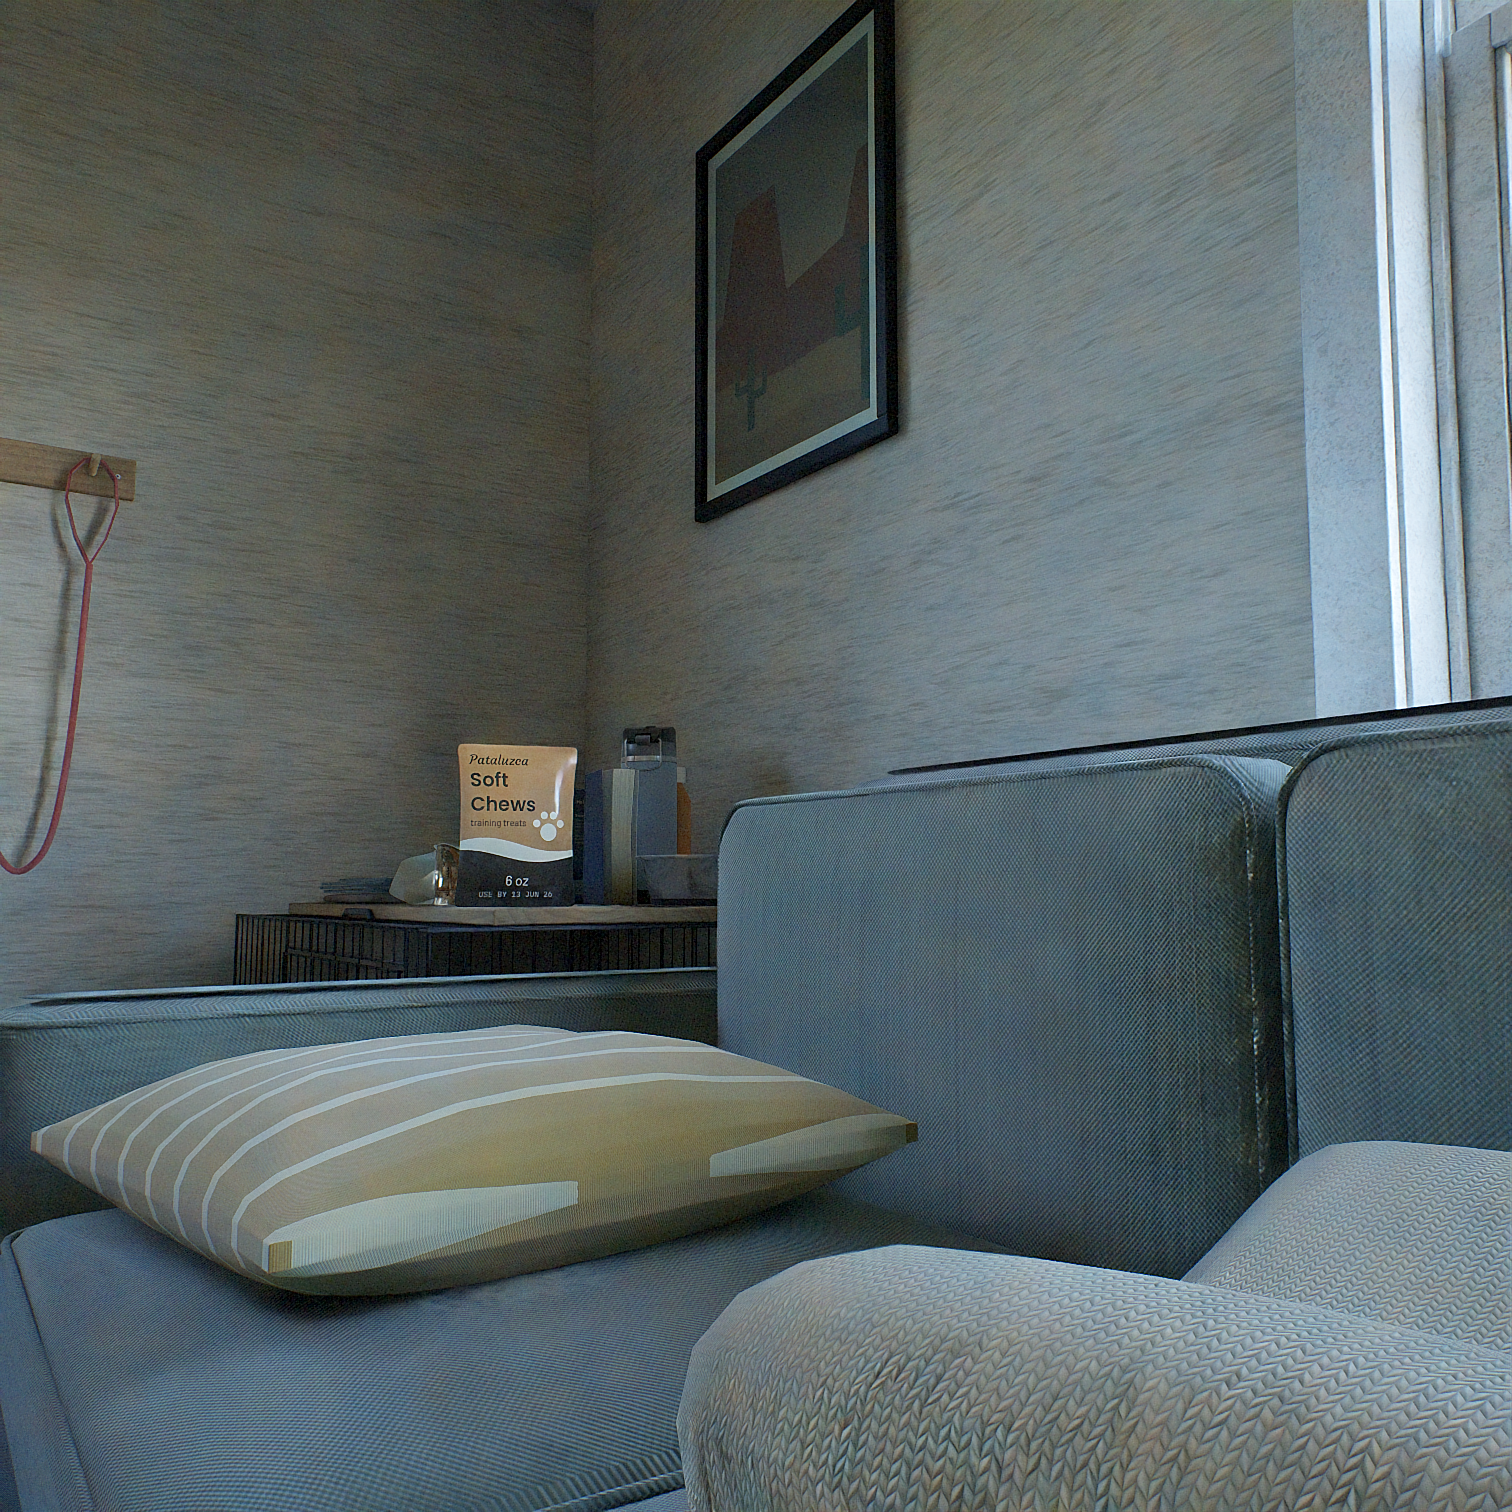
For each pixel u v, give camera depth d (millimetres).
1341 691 1145
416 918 1587
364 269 2316
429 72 2415
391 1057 795
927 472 1663
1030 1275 273
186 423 2132
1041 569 1483
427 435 2352
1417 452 1143
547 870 1540
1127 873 821
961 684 1586
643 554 2311
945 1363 244
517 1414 556
